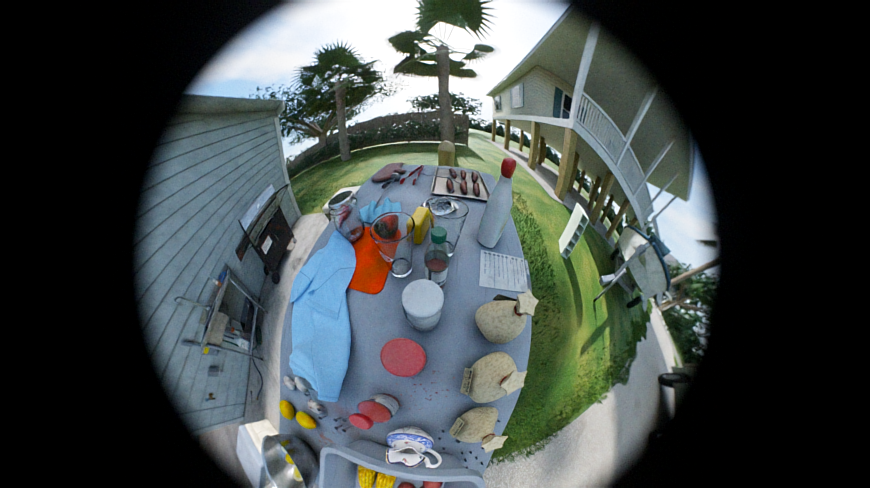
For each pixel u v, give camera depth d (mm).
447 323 324
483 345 285
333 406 138
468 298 359
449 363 266
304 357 148
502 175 288
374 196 644
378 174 755
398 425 140
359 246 456
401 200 608
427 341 299
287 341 233
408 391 221
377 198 630
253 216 518
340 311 318
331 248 399
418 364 172
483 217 397
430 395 214
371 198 634
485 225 400
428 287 244
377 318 330
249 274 697
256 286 865
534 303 180
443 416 167
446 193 637
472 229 500
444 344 294
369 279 387
